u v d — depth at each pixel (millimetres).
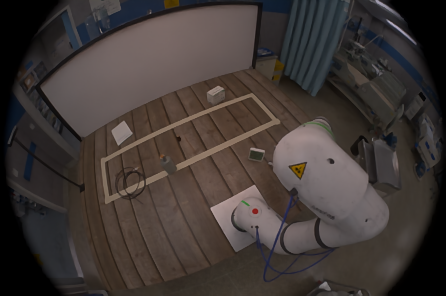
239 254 1352
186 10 748
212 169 912
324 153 203
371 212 157
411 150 1940
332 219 194
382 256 974
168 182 866
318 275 1112
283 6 1546
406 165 1746
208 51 1126
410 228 1000
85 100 831
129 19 983
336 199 184
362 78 2129
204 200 816
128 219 732
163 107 1185
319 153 204
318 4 1161
